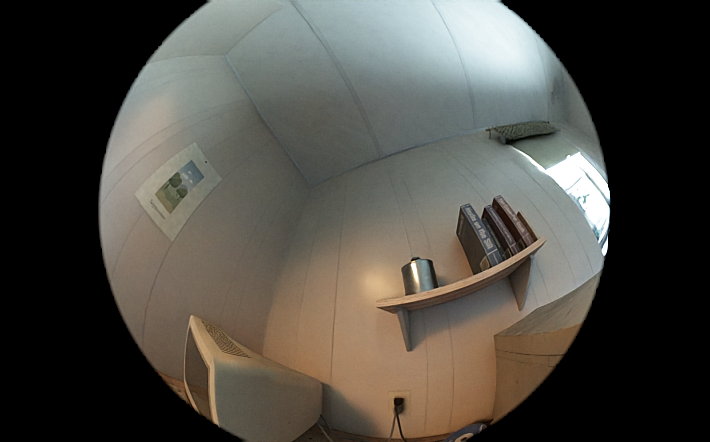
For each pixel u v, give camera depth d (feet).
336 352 1.183
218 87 1.482
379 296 1.551
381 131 3.460
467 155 2.498
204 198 1.445
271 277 2.290
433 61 1.913
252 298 1.737
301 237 3.009
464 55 1.485
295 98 2.791
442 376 0.572
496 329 0.623
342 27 1.459
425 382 0.596
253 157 2.606
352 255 2.155
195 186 1.291
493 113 2.430
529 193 1.202
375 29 1.484
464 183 2.079
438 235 1.746
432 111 2.911
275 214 2.924
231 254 1.700
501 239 0.897
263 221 2.555
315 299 1.844
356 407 0.537
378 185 3.106
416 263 1.190
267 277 2.206
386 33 1.546
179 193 1.011
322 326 1.501
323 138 3.622
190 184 1.204
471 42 1.056
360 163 4.151
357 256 2.105
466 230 1.220
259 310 1.742
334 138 3.628
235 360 0.305
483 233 0.957
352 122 3.316
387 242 2.052
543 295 0.413
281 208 3.154
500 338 0.422
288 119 3.178
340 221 2.822
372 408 0.495
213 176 1.633
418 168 2.924
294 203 3.664
